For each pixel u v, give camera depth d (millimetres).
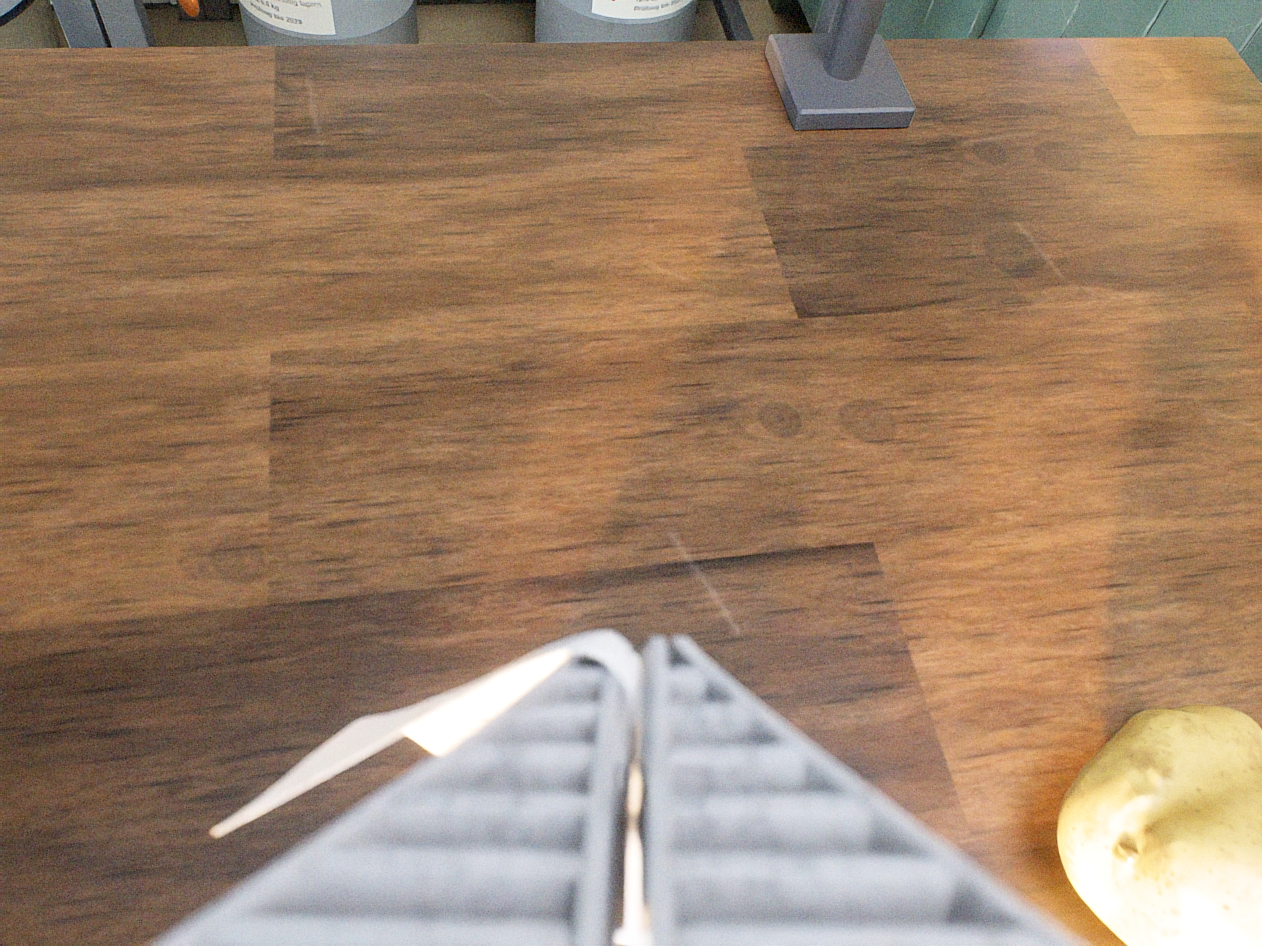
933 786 314
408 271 404
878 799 81
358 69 466
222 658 312
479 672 318
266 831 287
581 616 332
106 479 340
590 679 103
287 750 299
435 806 81
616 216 433
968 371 407
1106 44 542
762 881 73
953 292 430
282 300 389
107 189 410
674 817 81
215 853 282
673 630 333
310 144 436
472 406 372
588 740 97
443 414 369
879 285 428
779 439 379
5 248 388
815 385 395
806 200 451
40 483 337
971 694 332
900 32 1282
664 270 419
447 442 363
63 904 271
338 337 382
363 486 349
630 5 1308
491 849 83
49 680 303
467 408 371
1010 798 315
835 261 432
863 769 315
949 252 443
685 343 399
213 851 282
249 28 1281
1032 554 364
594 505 355
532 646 325
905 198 459
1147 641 350
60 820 282
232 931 68
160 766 293
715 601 340
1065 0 964
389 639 321
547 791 90
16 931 267
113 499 337
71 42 977
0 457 340
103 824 283
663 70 489
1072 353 419
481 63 478
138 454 347
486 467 359
